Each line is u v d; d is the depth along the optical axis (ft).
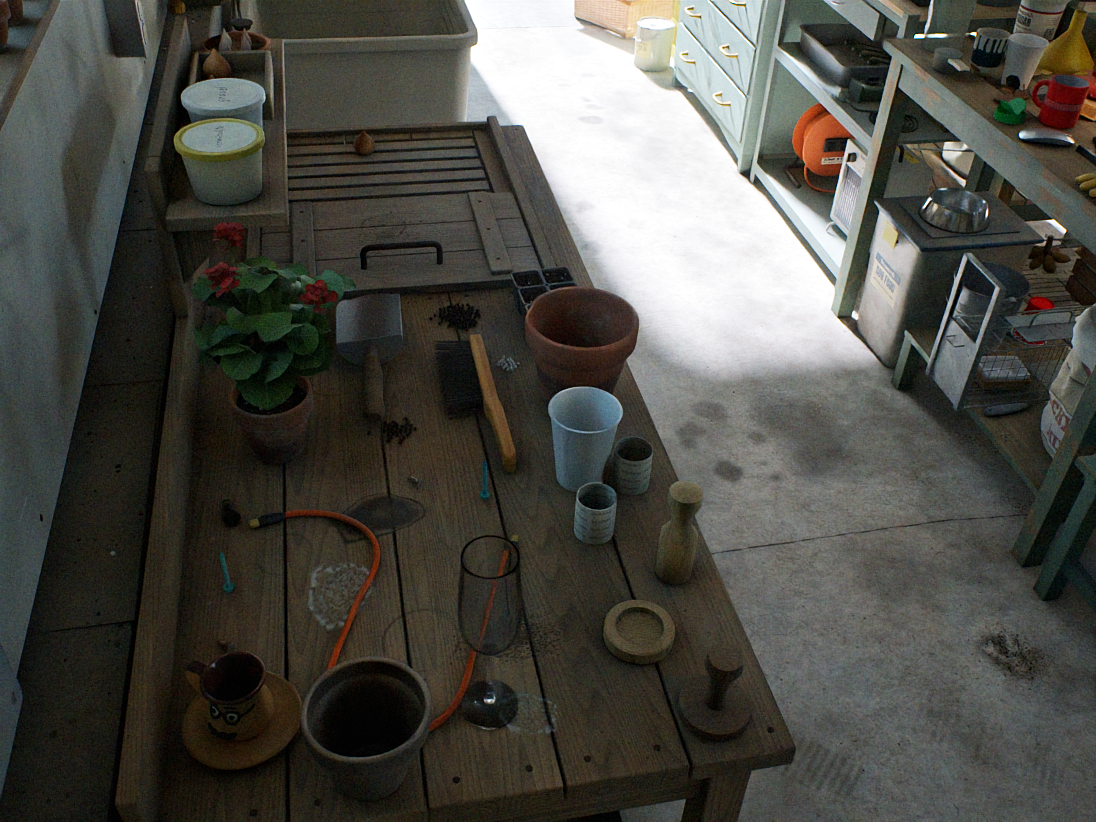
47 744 3.110
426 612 3.773
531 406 4.722
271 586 3.838
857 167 10.883
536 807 3.499
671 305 10.751
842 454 9.026
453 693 3.508
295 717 3.366
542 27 17.047
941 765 6.690
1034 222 12.482
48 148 4.235
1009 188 10.119
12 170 3.731
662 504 4.261
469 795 3.222
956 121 8.371
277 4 9.880
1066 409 7.848
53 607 3.508
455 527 4.111
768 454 8.985
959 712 7.010
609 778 3.288
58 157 4.376
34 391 3.730
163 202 4.313
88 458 4.083
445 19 9.955
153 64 7.067
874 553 8.121
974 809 6.461
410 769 3.282
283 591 3.826
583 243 11.663
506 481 4.329
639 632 3.696
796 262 11.531
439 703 3.475
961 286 8.409
